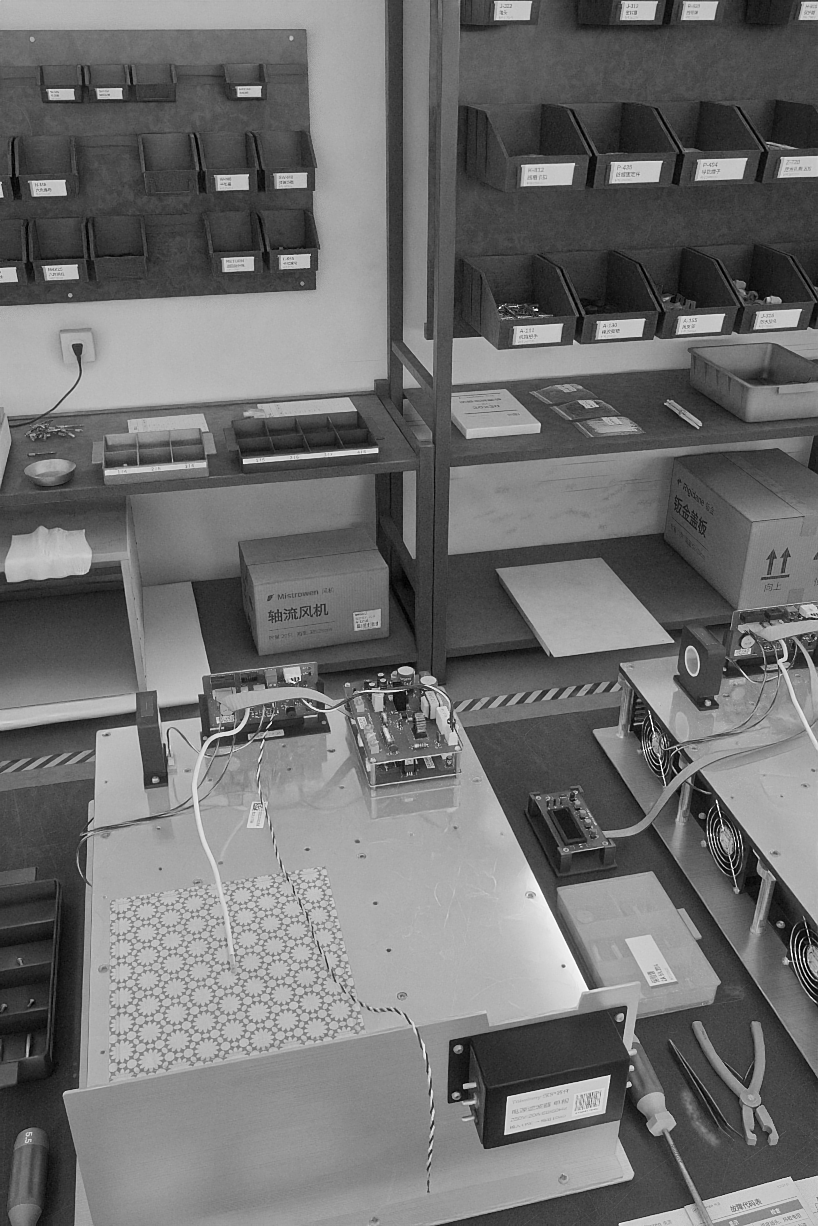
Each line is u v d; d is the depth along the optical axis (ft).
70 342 9.857
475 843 3.854
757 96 9.174
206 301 10.091
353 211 10.007
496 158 8.099
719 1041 3.611
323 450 8.865
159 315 10.054
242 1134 2.784
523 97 8.746
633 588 11.132
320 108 9.525
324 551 10.158
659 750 4.708
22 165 8.837
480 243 9.232
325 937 3.462
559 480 11.865
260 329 10.330
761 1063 3.501
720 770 4.223
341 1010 3.211
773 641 4.629
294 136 9.478
